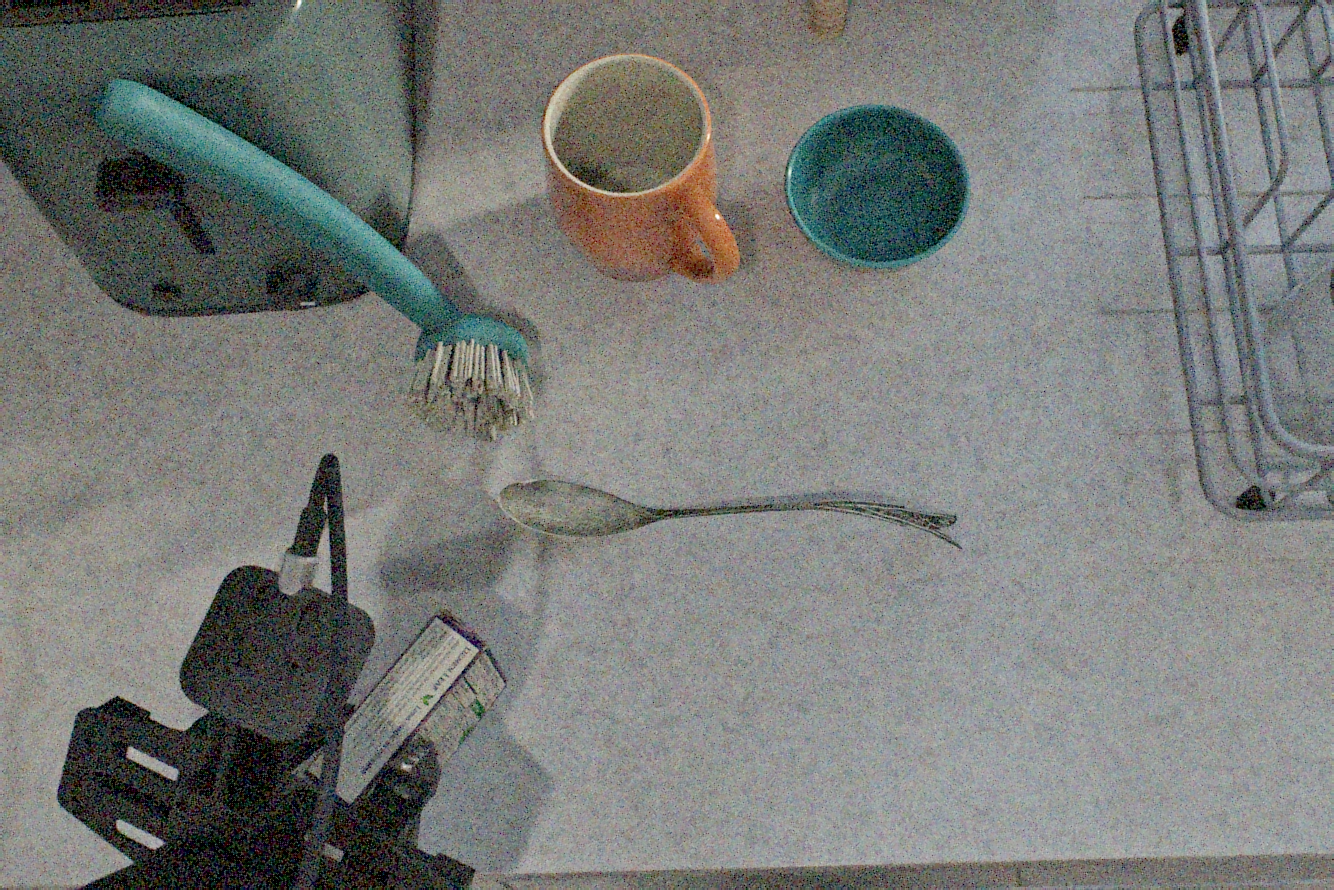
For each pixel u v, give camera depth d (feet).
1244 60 2.705
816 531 2.406
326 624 1.591
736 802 2.260
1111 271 2.561
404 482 2.444
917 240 2.544
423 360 2.373
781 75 2.706
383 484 2.443
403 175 2.512
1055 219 2.597
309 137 2.138
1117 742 2.284
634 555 2.396
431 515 2.423
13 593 2.386
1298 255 2.568
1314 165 2.628
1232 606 2.355
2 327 2.549
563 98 2.356
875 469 2.442
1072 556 2.387
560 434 2.470
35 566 2.402
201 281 2.412
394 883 1.876
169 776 2.283
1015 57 2.713
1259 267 2.561
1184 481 2.428
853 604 2.364
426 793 1.854
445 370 2.307
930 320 2.533
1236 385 2.486
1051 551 2.390
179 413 2.491
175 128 1.942
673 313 2.544
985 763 2.275
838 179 2.595
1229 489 2.423
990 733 2.291
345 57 2.166
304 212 2.125
